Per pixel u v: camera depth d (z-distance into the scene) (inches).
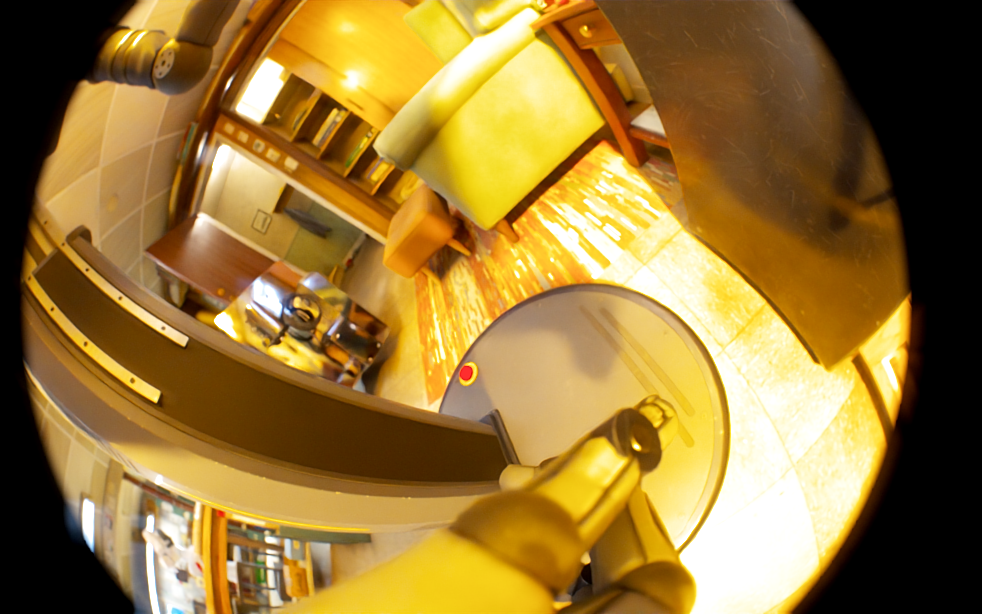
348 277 129.57
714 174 10.48
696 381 8.87
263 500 4.81
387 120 68.42
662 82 8.52
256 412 6.31
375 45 49.71
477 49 19.63
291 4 29.83
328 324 46.96
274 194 111.92
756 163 6.38
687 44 4.79
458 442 12.45
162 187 44.01
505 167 29.90
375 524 7.03
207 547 15.99
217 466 4.15
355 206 83.03
